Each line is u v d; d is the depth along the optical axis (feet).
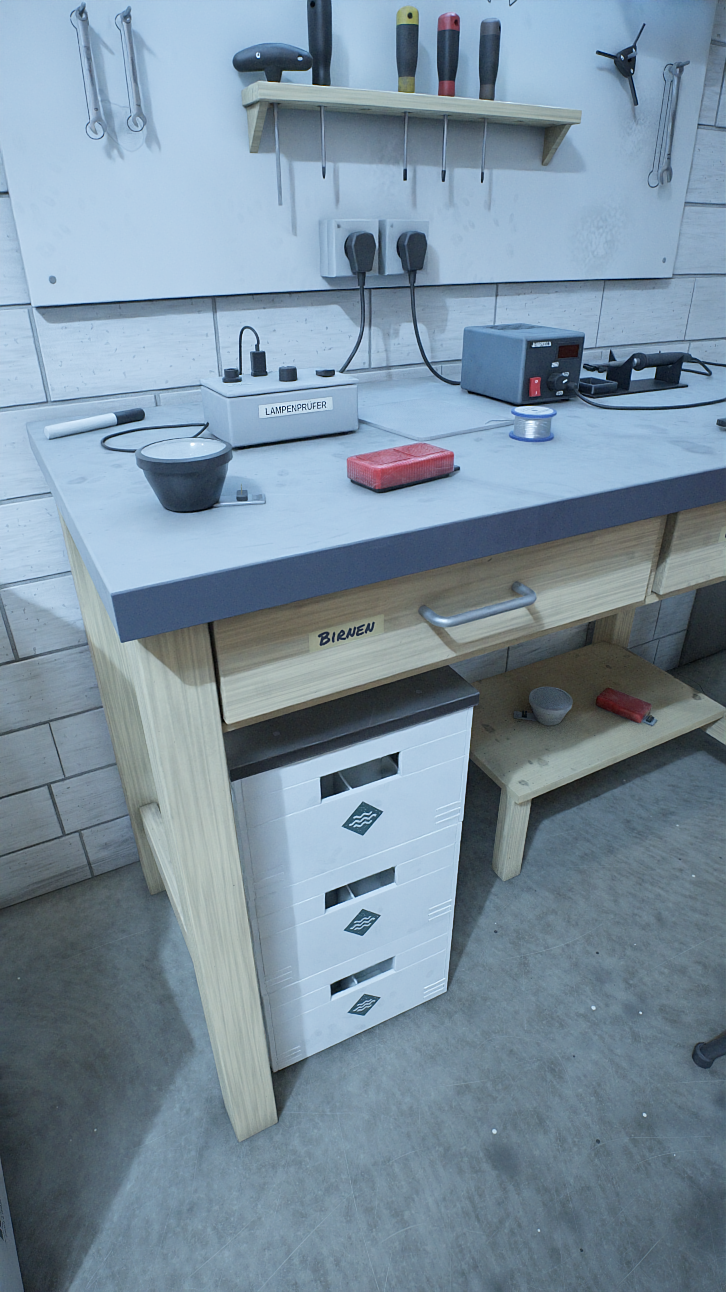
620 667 5.088
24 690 3.695
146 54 2.670
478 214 3.598
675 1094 3.267
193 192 2.966
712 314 4.763
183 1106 3.261
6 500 3.253
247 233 3.139
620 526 2.435
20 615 3.514
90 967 3.907
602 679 4.955
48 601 3.549
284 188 3.123
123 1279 2.680
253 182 3.055
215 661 1.957
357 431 2.809
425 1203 2.907
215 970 2.505
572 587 2.460
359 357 3.735
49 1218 2.859
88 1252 2.757
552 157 3.640
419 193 3.410
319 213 3.241
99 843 4.367
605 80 3.577
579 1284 2.649
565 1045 3.491
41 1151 3.086
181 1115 3.226
